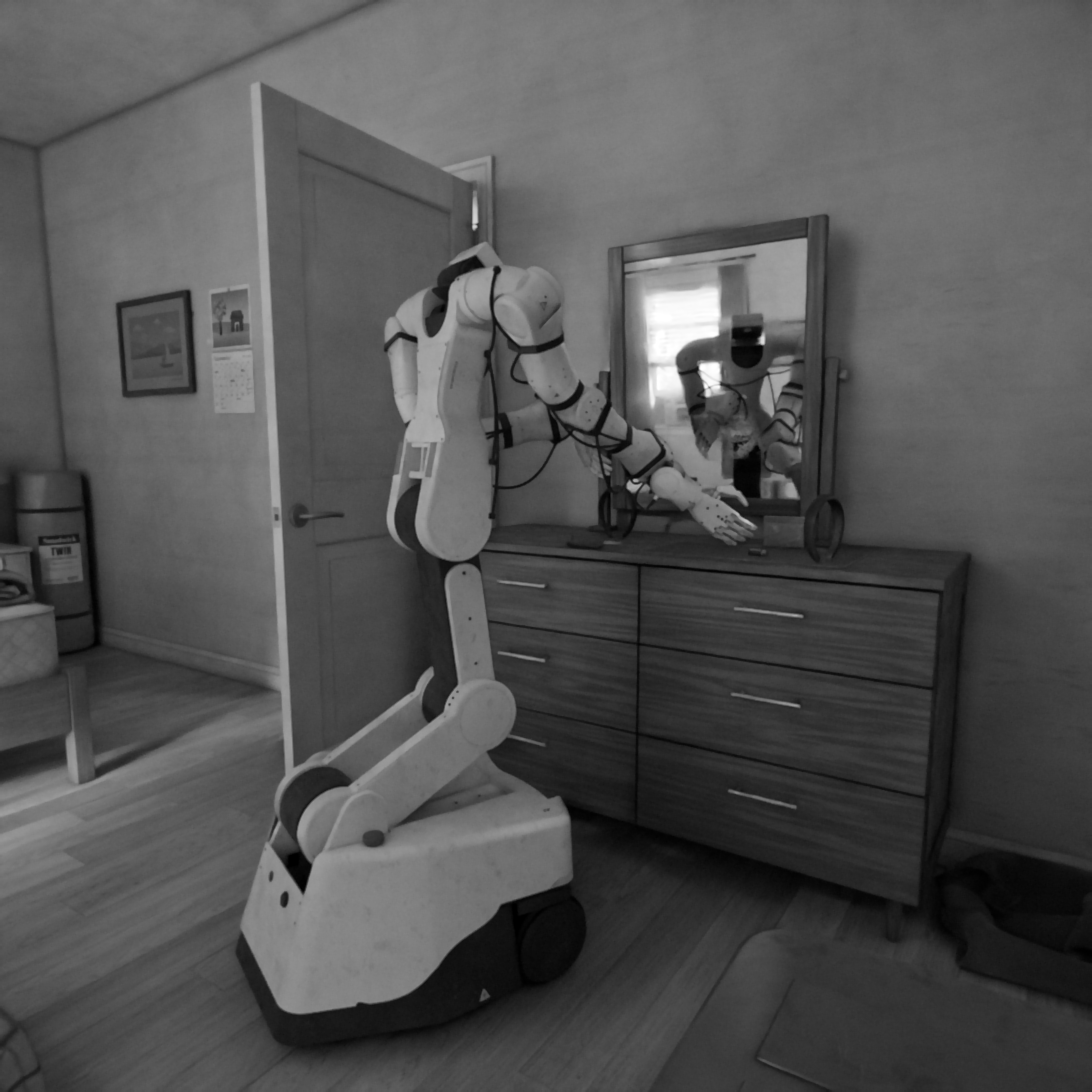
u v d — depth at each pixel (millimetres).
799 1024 531
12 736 2458
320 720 2266
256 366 3474
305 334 2125
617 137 2407
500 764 2309
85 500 4430
